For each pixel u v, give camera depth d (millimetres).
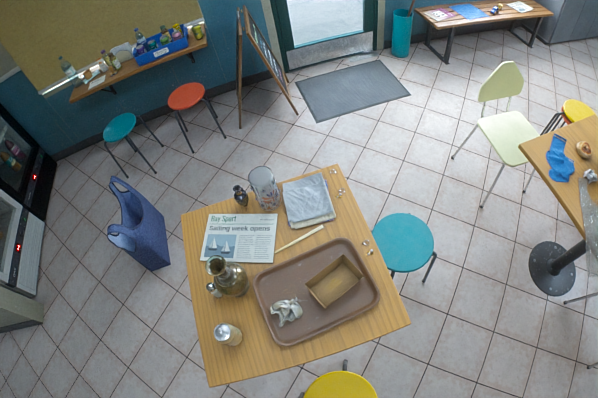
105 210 2268
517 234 1756
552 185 1116
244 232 1178
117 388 1499
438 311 1590
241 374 896
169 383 1515
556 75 2562
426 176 2088
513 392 1257
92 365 1583
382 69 2779
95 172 2529
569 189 1092
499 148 1602
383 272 1035
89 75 2026
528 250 1684
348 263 1040
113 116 2618
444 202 1960
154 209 2014
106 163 2570
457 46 2921
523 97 2420
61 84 2151
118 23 1966
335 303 995
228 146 2462
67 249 2101
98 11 1826
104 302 1830
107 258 2020
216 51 2495
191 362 1582
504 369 1338
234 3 2199
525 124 1678
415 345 1508
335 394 1066
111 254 2036
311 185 1256
